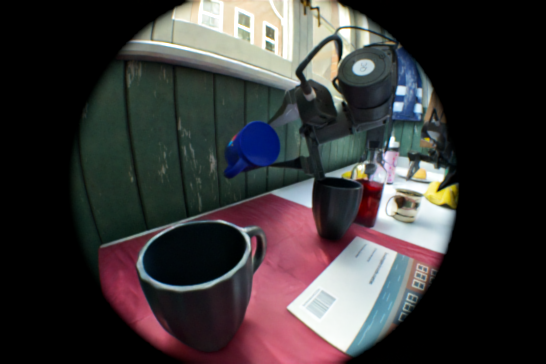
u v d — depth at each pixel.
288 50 0.691
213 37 0.448
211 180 0.445
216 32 0.450
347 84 0.182
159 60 0.292
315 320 0.166
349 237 0.320
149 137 0.324
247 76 0.421
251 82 0.463
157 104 0.319
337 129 0.249
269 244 0.301
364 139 1.290
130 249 0.268
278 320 0.170
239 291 0.110
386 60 0.161
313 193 0.307
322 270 0.241
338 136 0.260
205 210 0.452
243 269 0.110
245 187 0.539
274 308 0.184
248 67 0.405
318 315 0.171
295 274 0.235
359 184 0.295
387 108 0.204
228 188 0.489
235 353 0.136
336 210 0.274
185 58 0.304
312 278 0.227
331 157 0.921
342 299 0.189
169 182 0.372
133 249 0.269
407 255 0.260
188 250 0.165
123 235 0.323
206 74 0.373
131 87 0.279
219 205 0.485
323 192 0.280
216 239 0.170
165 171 0.361
